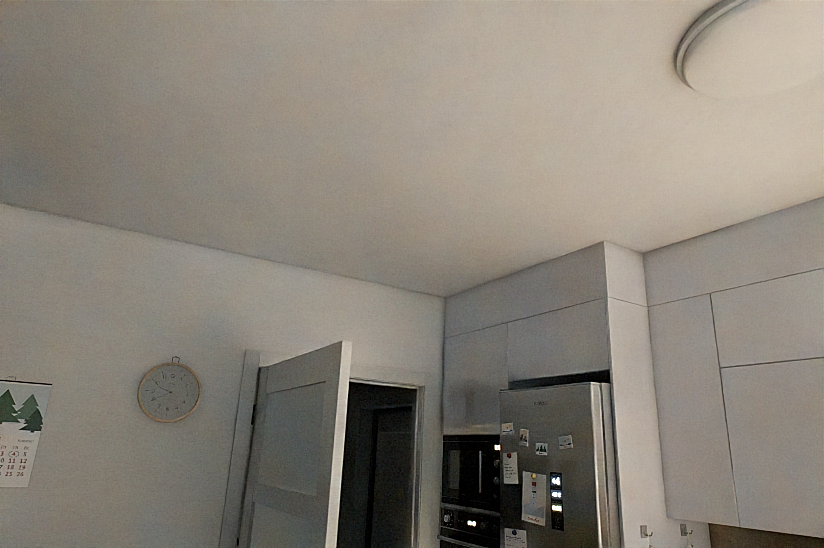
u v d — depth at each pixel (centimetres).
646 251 270.1
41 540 226.8
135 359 260.8
